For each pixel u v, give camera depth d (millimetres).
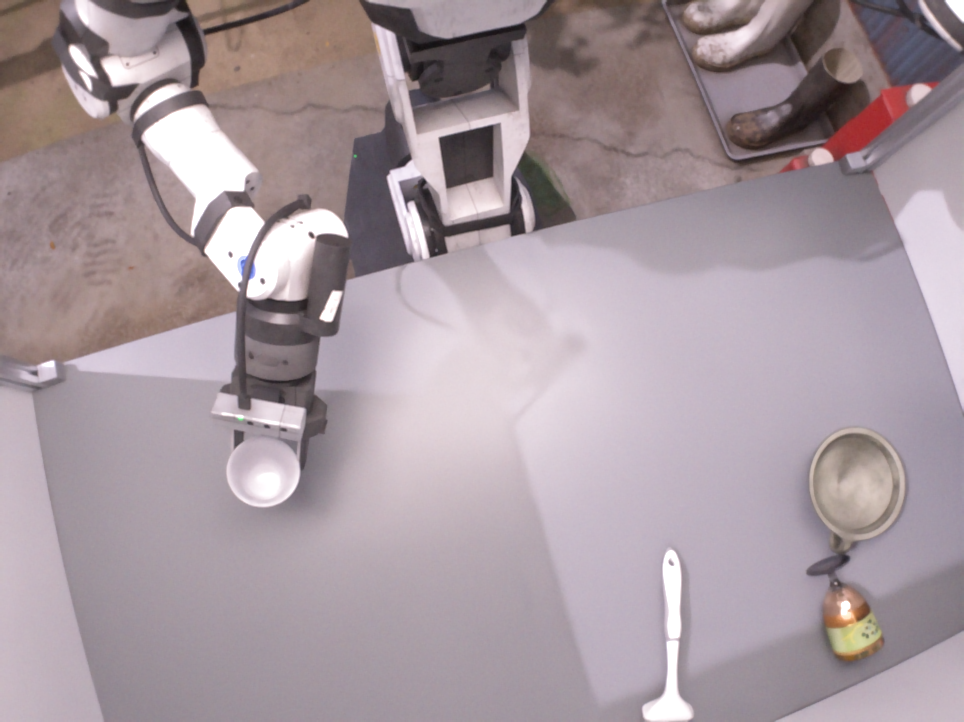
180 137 590
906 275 977
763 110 1721
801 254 972
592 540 883
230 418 617
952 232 872
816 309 958
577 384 920
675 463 907
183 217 1670
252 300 625
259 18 626
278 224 596
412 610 856
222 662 831
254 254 549
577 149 1753
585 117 1771
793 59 1827
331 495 878
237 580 852
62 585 821
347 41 1783
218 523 864
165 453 877
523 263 948
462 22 556
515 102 816
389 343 918
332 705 828
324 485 880
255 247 550
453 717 833
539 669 850
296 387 673
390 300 929
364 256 1495
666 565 863
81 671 796
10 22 1762
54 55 1744
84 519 854
